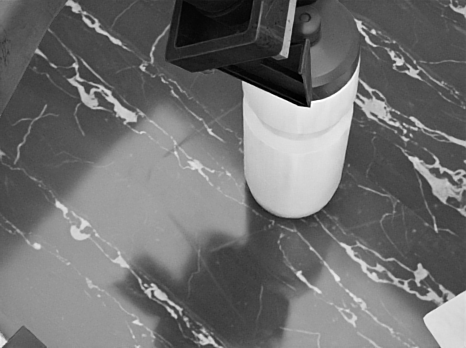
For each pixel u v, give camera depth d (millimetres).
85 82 928
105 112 917
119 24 948
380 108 913
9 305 857
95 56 937
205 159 899
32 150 905
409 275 860
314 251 868
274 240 873
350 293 855
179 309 853
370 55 932
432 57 930
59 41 943
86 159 901
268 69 637
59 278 864
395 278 859
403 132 905
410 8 948
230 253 869
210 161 899
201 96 920
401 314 848
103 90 924
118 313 853
